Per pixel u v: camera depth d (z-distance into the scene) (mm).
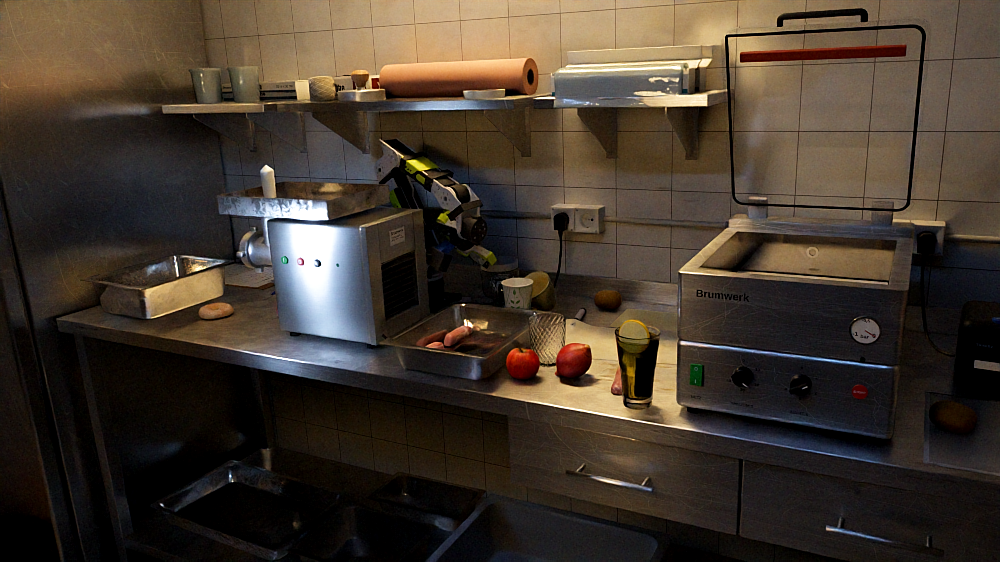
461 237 1950
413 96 2187
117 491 2331
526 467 1572
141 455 2494
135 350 2440
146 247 2442
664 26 1905
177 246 2545
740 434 1345
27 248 2114
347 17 2321
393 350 1818
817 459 1279
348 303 1817
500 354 1657
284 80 2493
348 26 2328
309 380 2792
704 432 1360
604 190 2087
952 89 1664
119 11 2291
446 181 1976
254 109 2239
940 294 1777
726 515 1394
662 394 1518
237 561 2226
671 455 1414
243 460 2809
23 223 2099
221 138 2686
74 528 2324
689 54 1758
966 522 1208
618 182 2063
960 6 1620
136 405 2461
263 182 1976
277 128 2411
